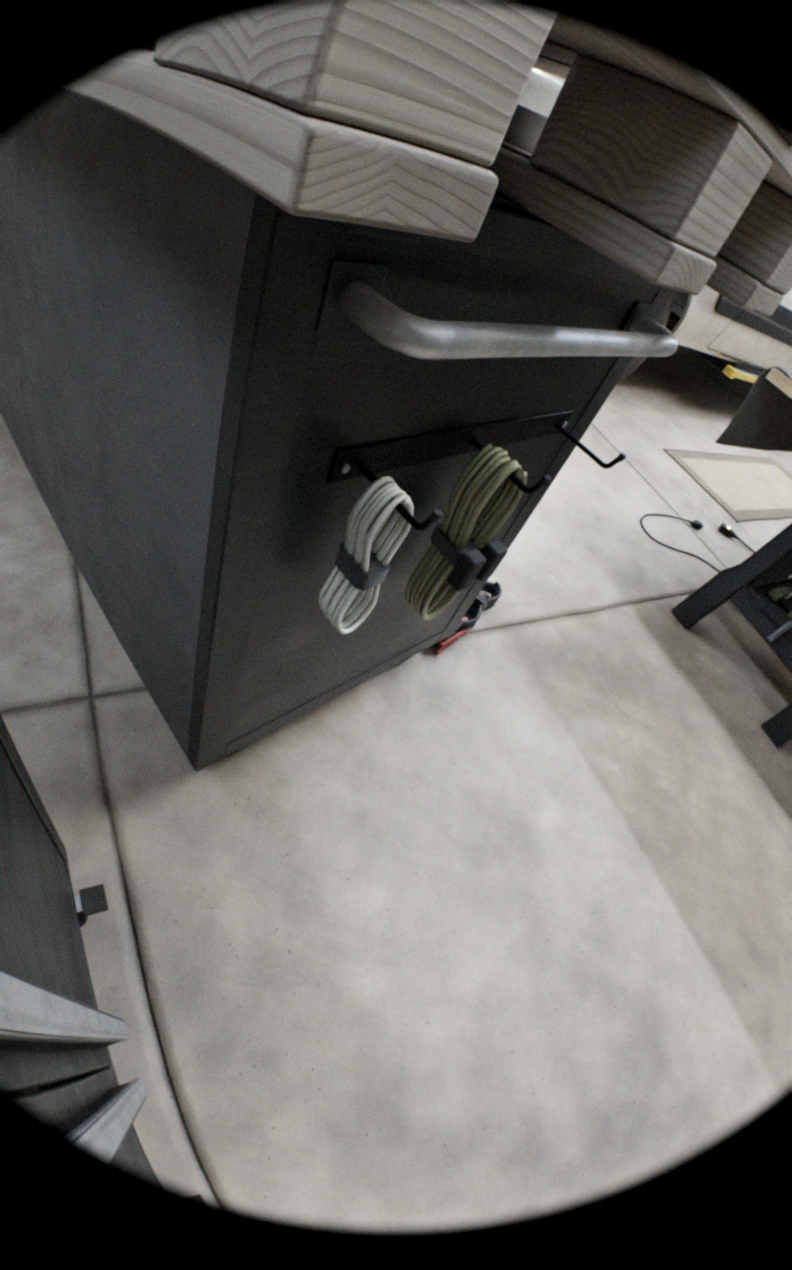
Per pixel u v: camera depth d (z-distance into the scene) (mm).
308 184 161
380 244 339
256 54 150
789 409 1647
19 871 380
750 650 1873
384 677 1259
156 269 400
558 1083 820
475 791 1145
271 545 512
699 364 4770
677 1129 803
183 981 761
